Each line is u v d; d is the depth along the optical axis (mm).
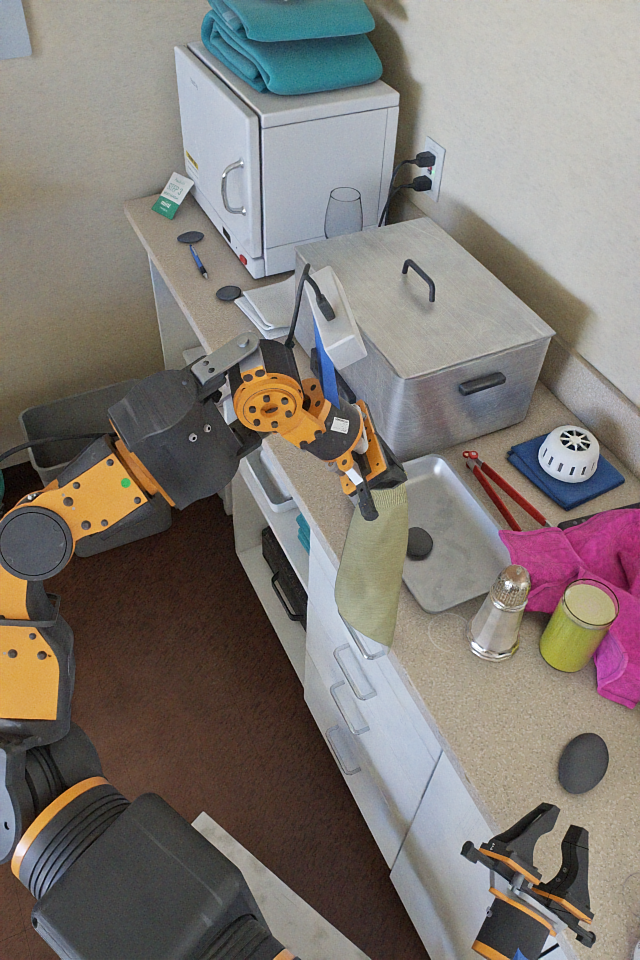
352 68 1391
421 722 1079
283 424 606
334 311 555
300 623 1930
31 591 566
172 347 2161
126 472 559
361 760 1468
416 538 1118
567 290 1271
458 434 1242
